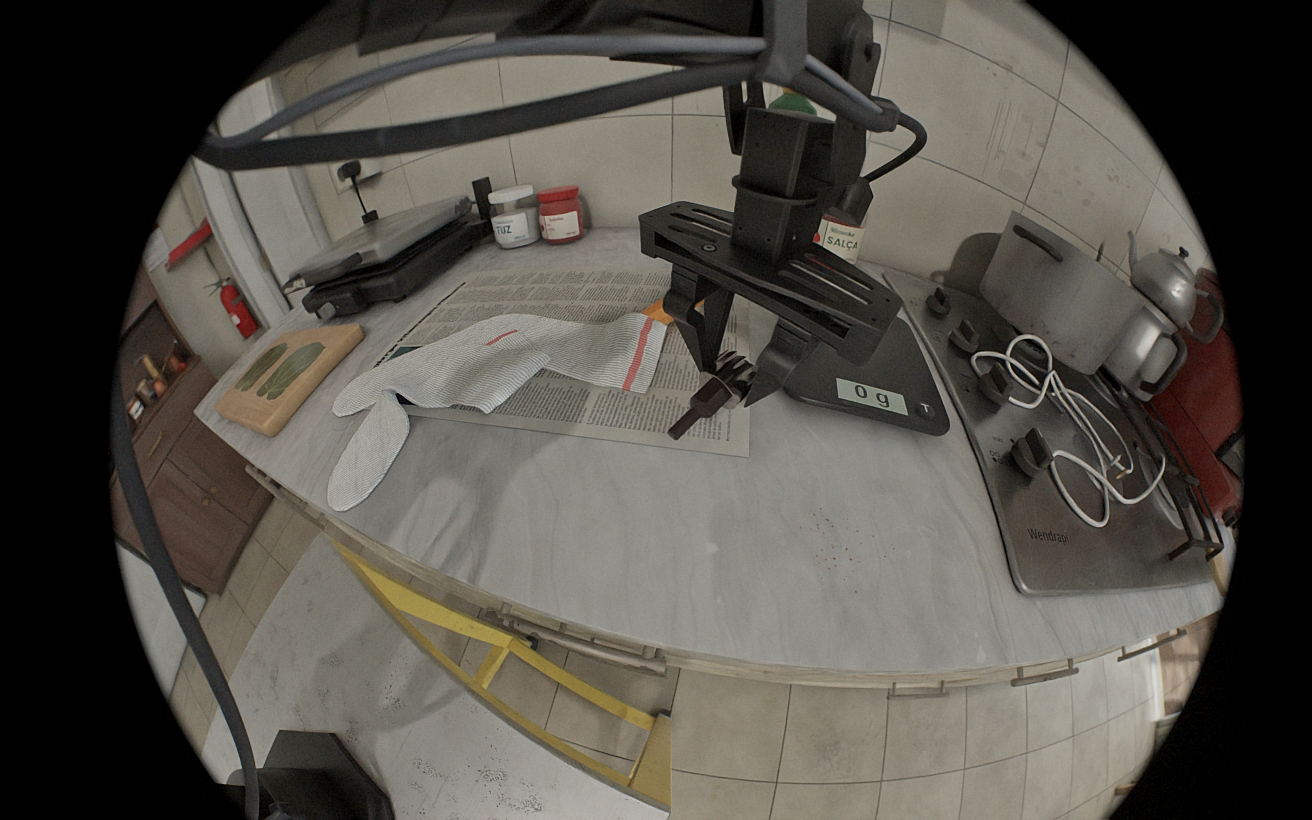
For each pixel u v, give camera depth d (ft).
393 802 0.433
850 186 0.494
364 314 1.279
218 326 2.525
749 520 0.643
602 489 0.682
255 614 2.435
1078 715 1.778
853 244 1.301
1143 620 0.359
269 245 2.415
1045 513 0.595
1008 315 0.964
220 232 1.563
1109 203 0.680
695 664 1.891
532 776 0.565
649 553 0.600
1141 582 0.410
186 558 1.773
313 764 0.401
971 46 0.531
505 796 0.520
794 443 0.764
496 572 0.563
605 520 0.639
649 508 0.657
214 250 1.822
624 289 1.225
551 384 0.877
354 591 0.800
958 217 1.234
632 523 0.637
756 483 0.696
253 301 2.567
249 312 2.757
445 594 3.168
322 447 0.735
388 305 1.307
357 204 1.678
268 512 3.488
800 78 0.173
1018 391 0.909
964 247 1.340
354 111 1.062
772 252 0.468
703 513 0.652
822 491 0.683
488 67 1.018
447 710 0.637
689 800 2.075
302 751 0.412
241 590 2.566
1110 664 2.005
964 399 0.854
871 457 0.741
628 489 0.683
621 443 0.757
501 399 0.810
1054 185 0.831
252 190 1.723
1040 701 2.101
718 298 0.715
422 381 0.870
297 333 1.118
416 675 0.681
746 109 0.357
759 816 1.948
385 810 0.397
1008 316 0.966
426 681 0.676
